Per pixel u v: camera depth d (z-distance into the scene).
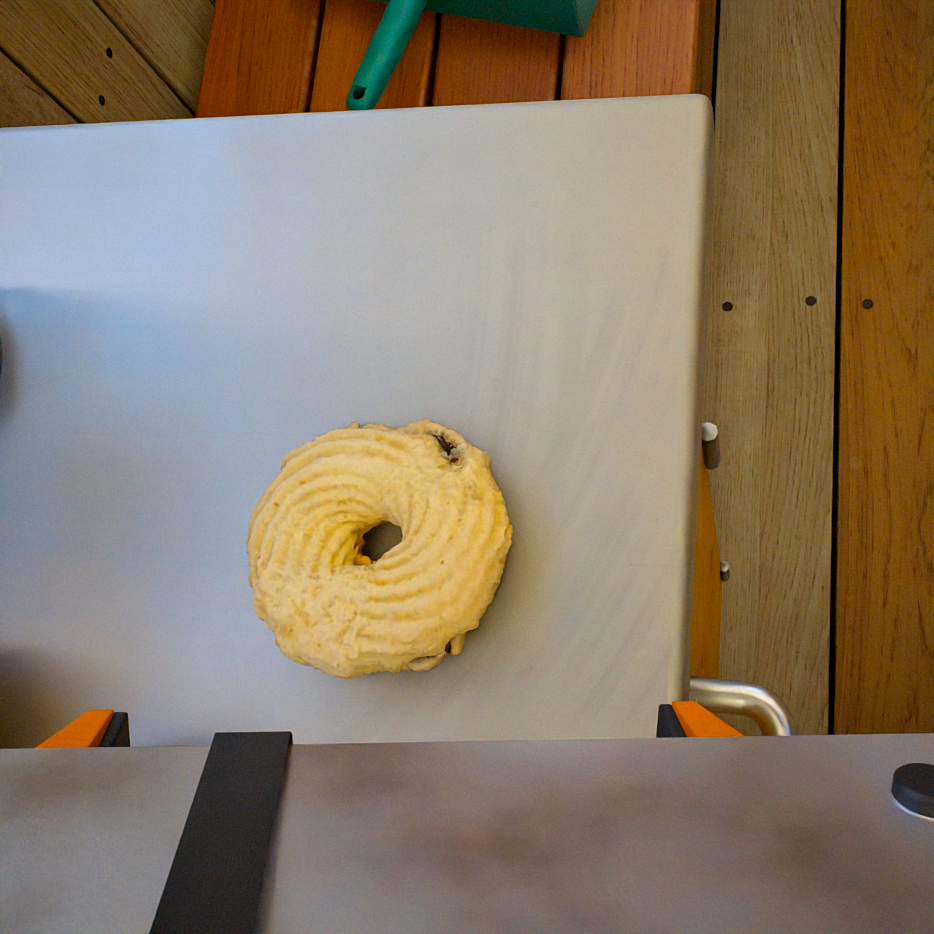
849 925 0.078
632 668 0.231
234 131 0.294
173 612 0.261
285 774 0.094
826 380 1.138
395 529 0.252
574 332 0.255
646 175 0.261
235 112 0.856
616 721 0.229
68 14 0.761
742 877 0.083
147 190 0.296
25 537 0.276
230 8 0.884
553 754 0.098
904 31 1.219
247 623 0.255
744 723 1.069
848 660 1.061
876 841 0.087
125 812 0.089
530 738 0.233
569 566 0.240
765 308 1.174
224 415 0.271
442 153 0.276
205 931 0.072
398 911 0.078
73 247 0.297
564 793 0.093
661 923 0.078
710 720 0.152
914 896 0.081
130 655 0.260
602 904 0.079
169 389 0.277
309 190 0.283
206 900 0.076
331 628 0.231
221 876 0.078
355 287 0.272
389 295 0.269
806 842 0.087
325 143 0.286
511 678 0.237
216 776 0.092
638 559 0.237
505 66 0.806
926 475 1.088
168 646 0.259
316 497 0.241
